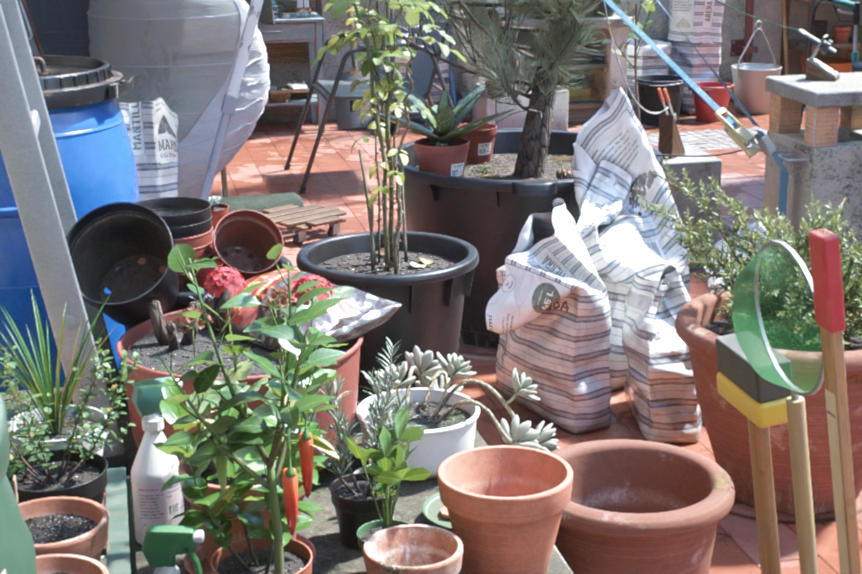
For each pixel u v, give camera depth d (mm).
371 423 2295
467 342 4478
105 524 1735
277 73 8302
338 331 2517
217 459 1802
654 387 3673
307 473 1792
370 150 7523
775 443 3205
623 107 4118
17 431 2074
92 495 1874
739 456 3288
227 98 3840
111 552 1938
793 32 8920
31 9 4640
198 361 1751
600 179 4136
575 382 3729
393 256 2881
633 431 3793
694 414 3693
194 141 4503
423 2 2820
